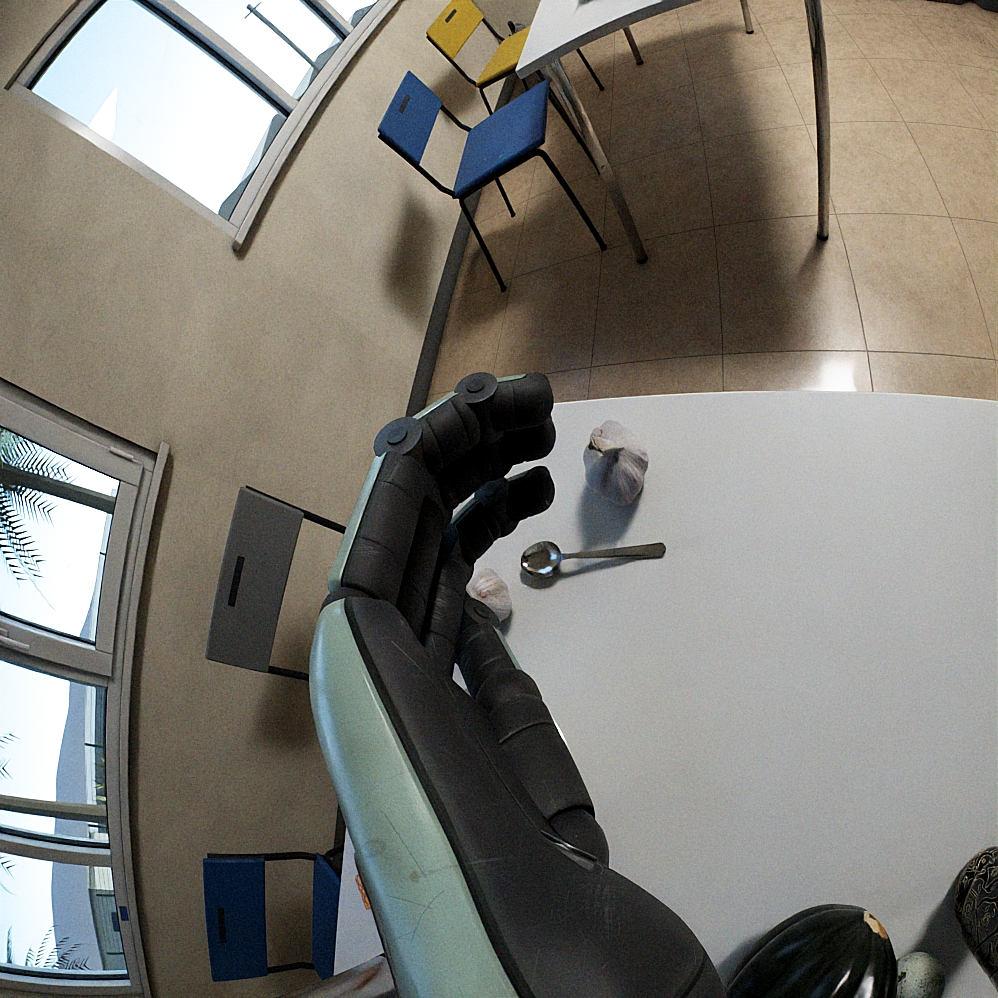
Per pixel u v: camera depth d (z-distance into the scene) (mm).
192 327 929
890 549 186
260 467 1167
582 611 330
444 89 1691
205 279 941
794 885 168
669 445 315
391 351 1597
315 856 882
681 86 1281
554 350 1377
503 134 1155
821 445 233
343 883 428
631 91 1470
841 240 782
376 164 1425
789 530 239
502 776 76
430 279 1747
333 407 1390
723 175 1079
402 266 1605
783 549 239
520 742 90
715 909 197
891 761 152
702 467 293
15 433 504
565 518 362
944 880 93
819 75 455
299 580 1300
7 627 462
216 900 644
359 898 404
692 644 267
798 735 201
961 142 448
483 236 1852
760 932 170
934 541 163
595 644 315
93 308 654
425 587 109
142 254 753
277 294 1160
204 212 910
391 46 1370
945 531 157
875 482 201
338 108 1225
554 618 344
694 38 1293
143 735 799
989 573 126
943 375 554
